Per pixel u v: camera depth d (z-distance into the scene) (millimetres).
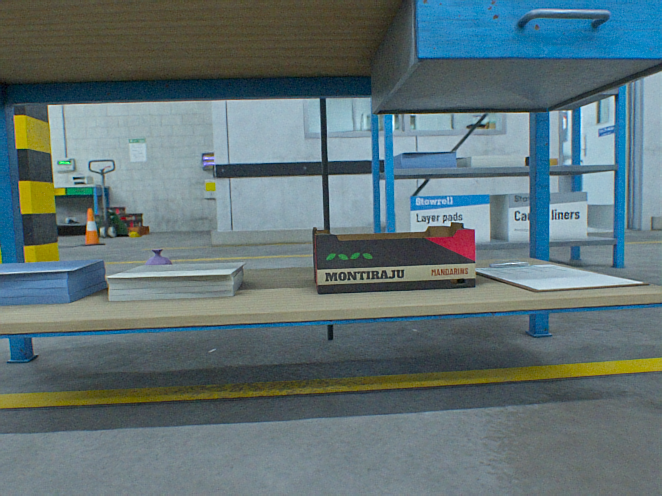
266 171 5094
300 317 765
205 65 1125
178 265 1035
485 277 1034
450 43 729
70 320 741
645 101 5346
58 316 771
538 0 733
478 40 731
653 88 5341
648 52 751
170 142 9134
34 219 2997
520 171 2528
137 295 894
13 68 1080
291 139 5112
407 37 777
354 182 5195
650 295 803
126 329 751
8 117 1219
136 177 9143
